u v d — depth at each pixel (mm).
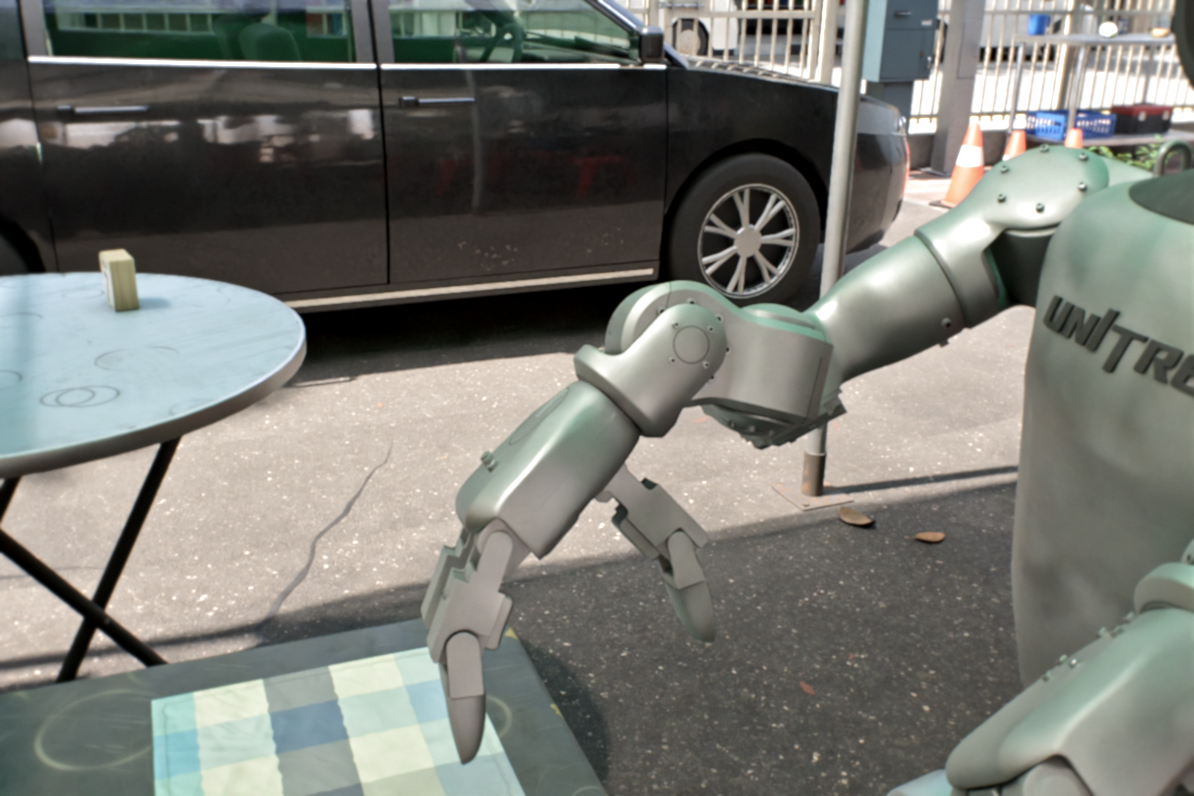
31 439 1219
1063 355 565
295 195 3378
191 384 1388
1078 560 572
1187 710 319
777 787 1809
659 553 512
